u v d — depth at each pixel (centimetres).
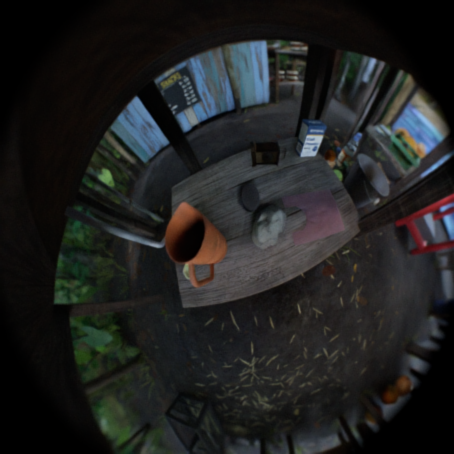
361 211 38.4
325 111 22.2
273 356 33.7
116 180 154.4
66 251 41.4
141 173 134.4
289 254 28.0
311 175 32.6
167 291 63.1
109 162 114.2
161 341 51.1
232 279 30.7
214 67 55.7
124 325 60.6
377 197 20.2
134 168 151.4
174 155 114.2
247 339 41.8
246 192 36.0
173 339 50.3
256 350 37.9
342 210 25.0
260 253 30.7
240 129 95.0
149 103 19.3
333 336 25.3
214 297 30.3
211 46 8.5
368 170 26.8
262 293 48.6
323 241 25.3
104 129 13.1
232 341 43.2
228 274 31.5
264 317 44.0
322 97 18.1
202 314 52.8
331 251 23.4
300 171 34.5
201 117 107.4
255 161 38.0
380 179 19.7
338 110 71.1
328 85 12.3
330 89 13.2
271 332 39.8
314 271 43.1
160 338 52.1
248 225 34.4
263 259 29.9
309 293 40.5
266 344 37.9
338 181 28.0
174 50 5.1
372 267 26.0
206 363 40.3
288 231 30.1
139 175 135.8
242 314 47.6
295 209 31.2
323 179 30.5
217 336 46.2
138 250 83.8
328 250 23.9
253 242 32.3
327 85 12.7
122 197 45.5
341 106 72.6
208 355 42.4
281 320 40.7
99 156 91.5
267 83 75.0
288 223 30.7
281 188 34.8
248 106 114.5
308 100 21.2
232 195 39.5
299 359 27.8
